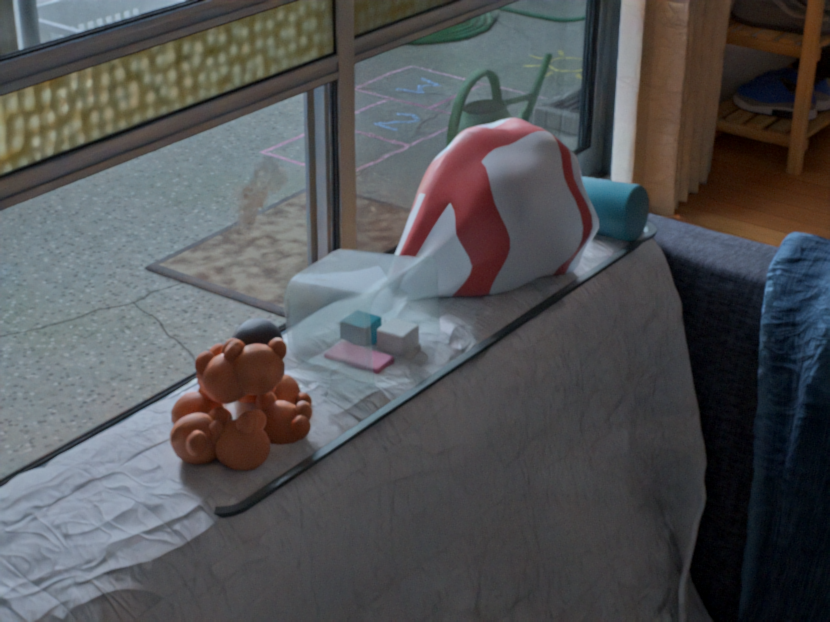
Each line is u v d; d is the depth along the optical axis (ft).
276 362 3.784
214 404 3.944
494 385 4.387
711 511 5.085
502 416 4.427
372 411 4.083
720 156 12.879
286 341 4.366
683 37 10.952
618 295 4.888
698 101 11.654
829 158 12.851
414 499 4.130
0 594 3.319
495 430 4.405
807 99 12.202
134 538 3.513
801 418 4.688
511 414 4.453
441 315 4.553
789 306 4.829
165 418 3.986
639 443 5.019
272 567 3.715
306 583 3.818
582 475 4.719
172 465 3.794
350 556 3.967
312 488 3.837
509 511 4.501
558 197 4.561
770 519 4.831
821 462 4.697
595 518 4.766
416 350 4.349
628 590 4.831
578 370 4.687
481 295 4.662
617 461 4.833
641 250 5.051
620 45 10.985
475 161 4.563
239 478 3.756
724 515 5.058
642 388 5.014
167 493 3.676
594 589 4.751
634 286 4.964
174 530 3.560
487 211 4.496
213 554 3.565
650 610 4.892
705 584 5.115
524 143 4.580
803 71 12.137
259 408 3.905
